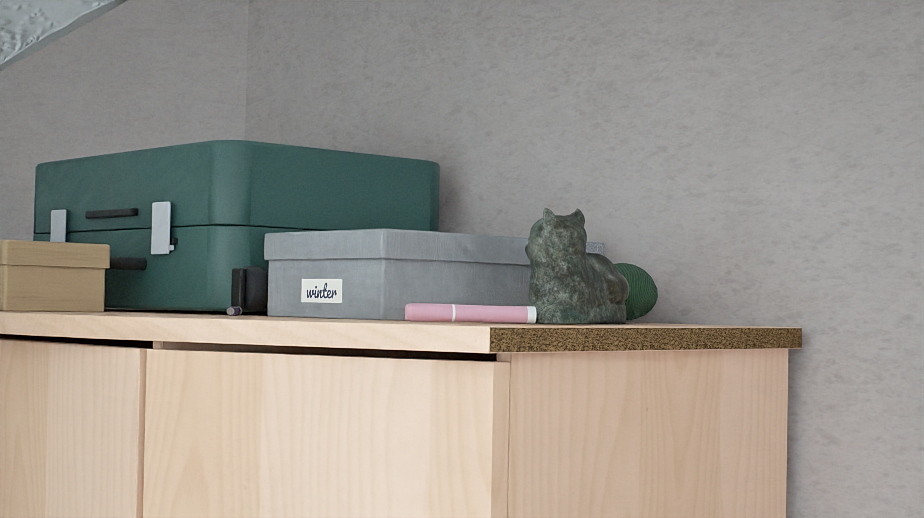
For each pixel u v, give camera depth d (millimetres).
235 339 1270
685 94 1612
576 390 1247
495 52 1843
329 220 1697
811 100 1489
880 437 1415
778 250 1513
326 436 1239
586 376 1256
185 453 1298
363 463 1223
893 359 1408
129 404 1334
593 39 1719
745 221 1545
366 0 2043
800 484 1481
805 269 1487
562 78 1754
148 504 1313
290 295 1527
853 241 1446
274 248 1545
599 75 1709
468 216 1868
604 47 1705
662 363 1330
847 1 1462
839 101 1464
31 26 2247
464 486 1184
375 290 1423
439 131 1917
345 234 1455
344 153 1715
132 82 2264
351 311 1450
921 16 1399
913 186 1399
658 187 1636
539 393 1215
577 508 1246
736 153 1558
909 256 1399
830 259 1465
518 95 1809
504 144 1824
